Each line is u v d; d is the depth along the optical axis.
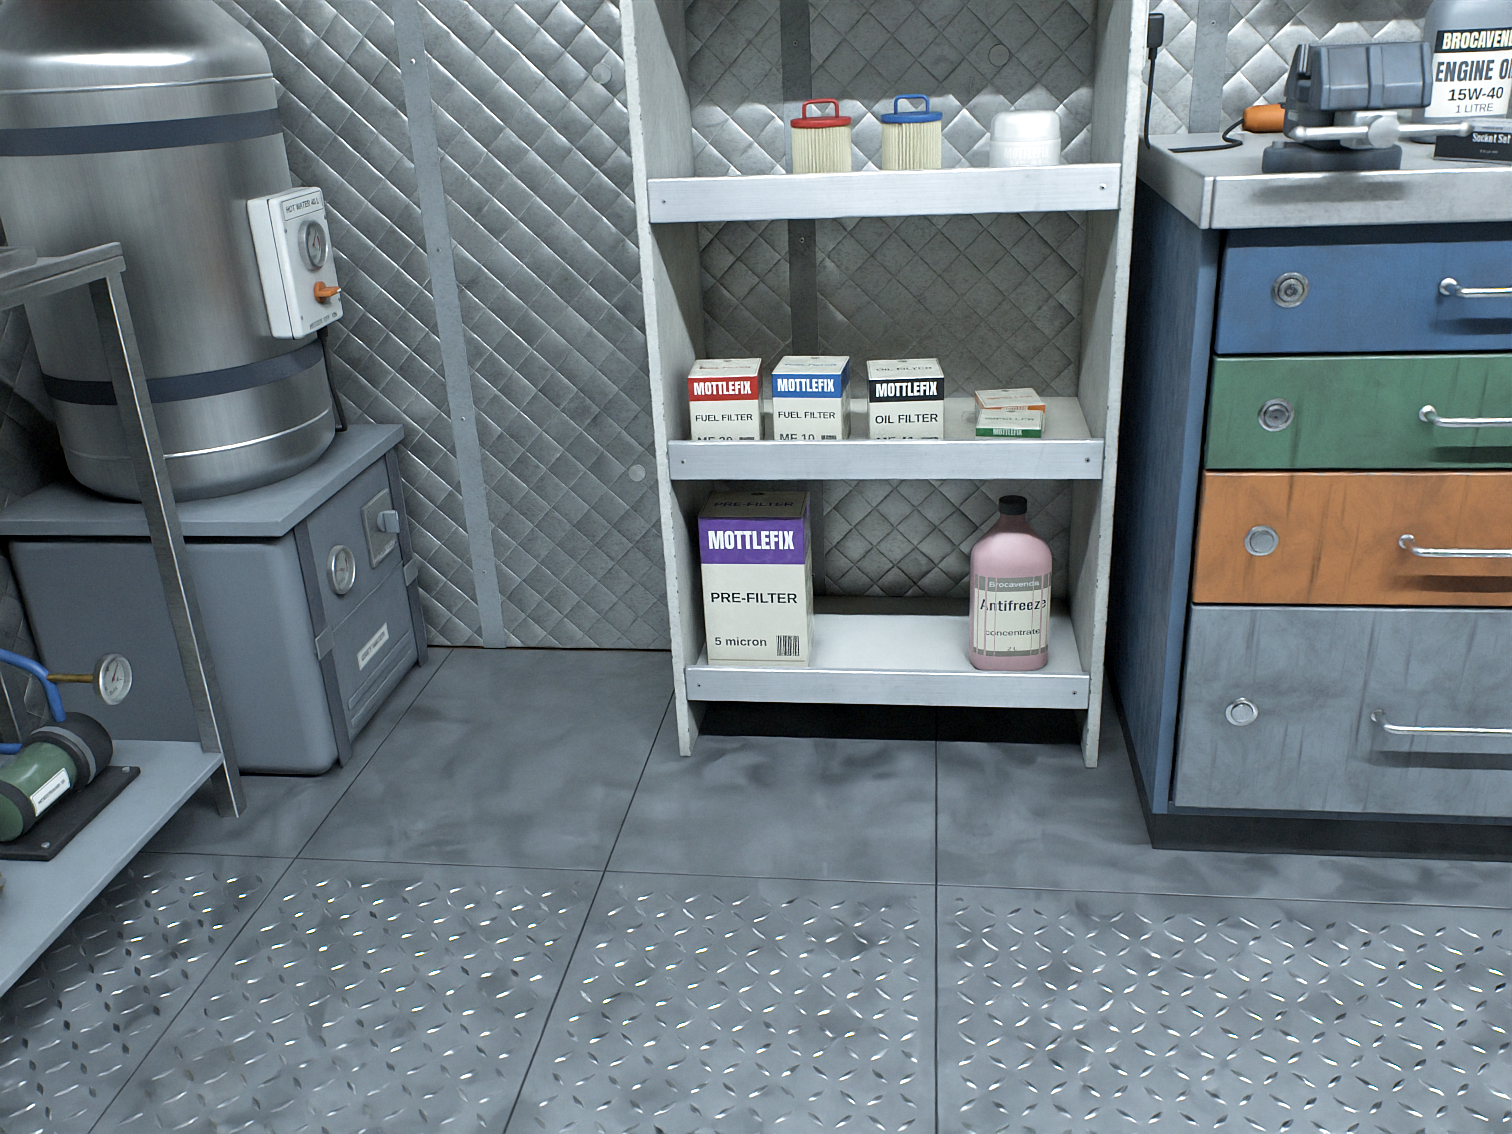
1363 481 1.457
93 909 1.731
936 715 2.102
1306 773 1.611
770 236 2.039
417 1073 1.430
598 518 2.272
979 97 1.919
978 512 2.175
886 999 1.502
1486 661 1.522
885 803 1.874
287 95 2.051
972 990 1.509
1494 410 1.408
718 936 1.620
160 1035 1.505
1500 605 1.494
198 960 1.625
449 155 2.055
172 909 1.723
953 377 2.090
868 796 1.893
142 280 1.758
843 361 1.872
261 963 1.614
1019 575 1.909
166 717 1.988
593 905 1.689
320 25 2.002
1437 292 1.368
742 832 1.824
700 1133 1.334
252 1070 1.446
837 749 2.018
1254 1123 1.311
